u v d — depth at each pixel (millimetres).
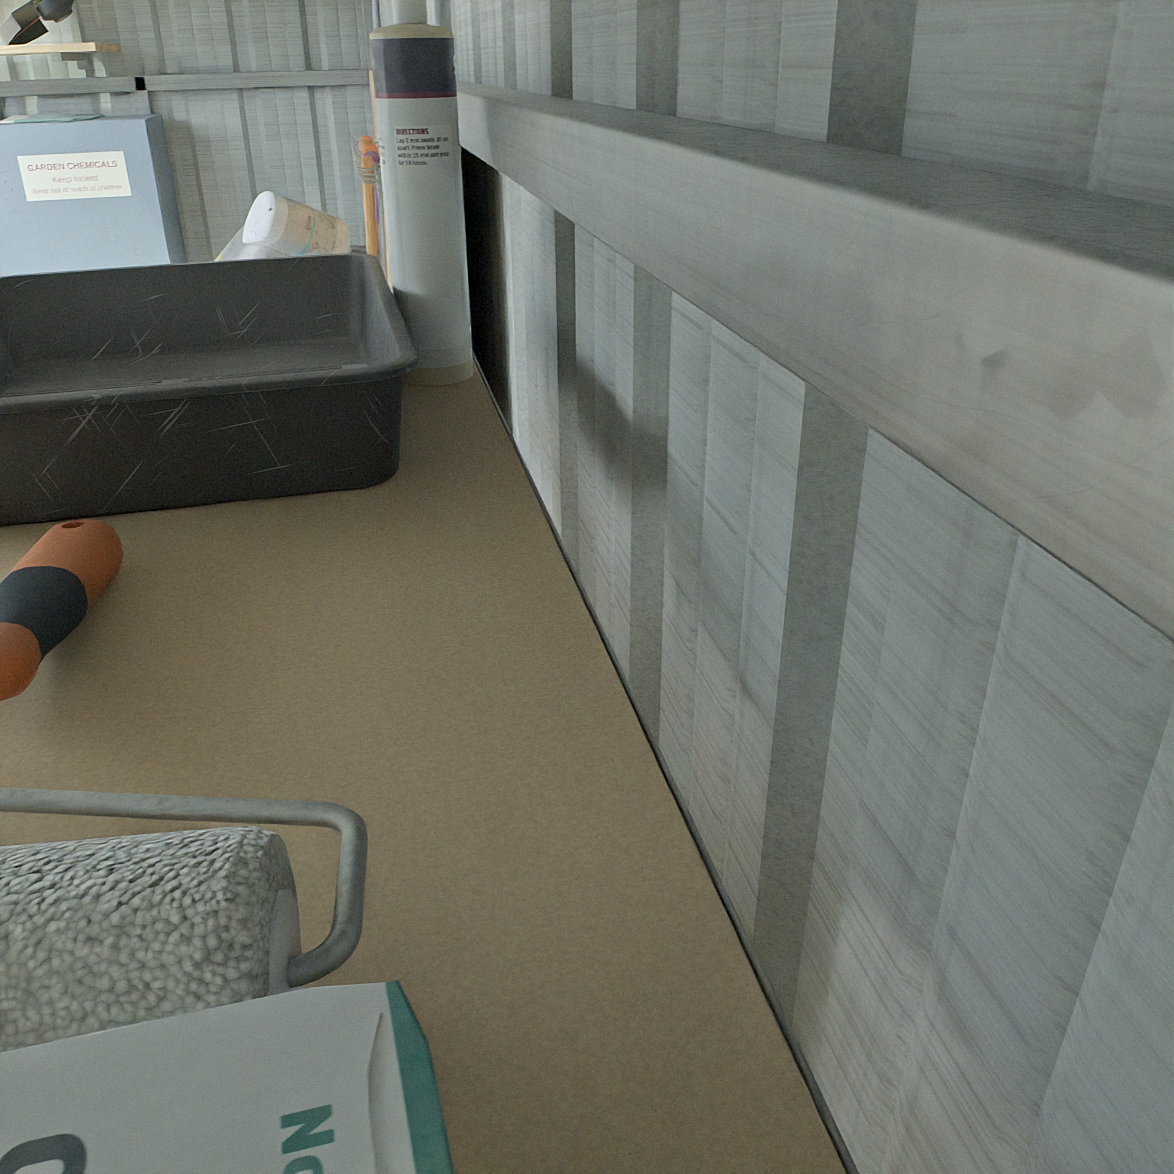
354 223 3086
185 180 2941
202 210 2984
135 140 2577
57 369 716
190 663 370
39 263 2656
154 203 2654
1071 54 176
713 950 250
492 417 617
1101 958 198
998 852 228
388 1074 91
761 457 345
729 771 425
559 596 414
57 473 470
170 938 181
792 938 397
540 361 764
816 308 195
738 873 421
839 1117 338
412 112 599
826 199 185
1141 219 141
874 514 299
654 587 546
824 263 189
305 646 380
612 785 307
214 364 721
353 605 409
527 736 330
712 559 410
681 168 264
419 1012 234
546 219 679
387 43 584
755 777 387
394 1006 97
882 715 278
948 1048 260
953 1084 259
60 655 376
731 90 334
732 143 261
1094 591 187
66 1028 174
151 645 382
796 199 198
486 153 626
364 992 99
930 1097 272
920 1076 277
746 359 349
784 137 281
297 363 720
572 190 396
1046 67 183
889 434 172
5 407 440
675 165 268
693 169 255
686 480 433
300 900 266
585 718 338
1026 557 207
